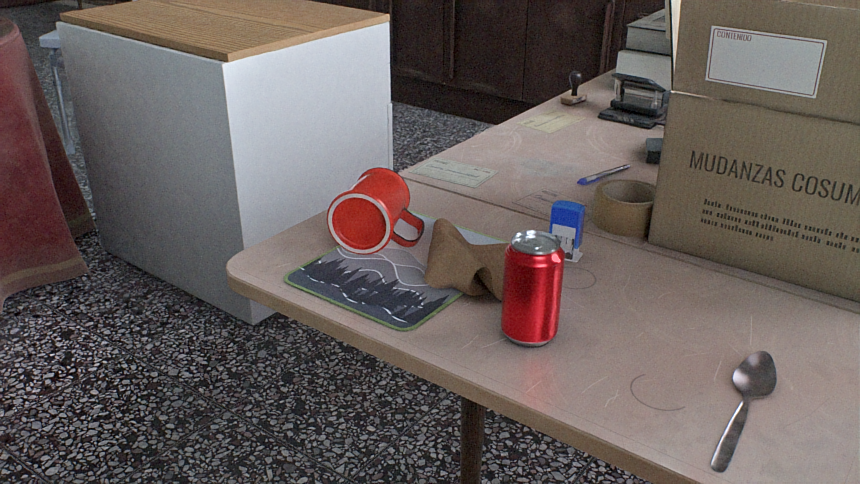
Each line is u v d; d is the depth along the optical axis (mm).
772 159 992
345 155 2406
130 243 2573
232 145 2047
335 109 2313
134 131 2309
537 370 870
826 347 910
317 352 2186
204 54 2009
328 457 1820
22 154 2272
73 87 2432
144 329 2281
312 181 2324
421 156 3512
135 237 2538
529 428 1914
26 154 2281
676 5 1013
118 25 2225
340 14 2373
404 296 1002
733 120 1001
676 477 734
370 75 2392
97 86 2344
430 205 1248
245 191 2127
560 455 1832
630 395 832
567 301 997
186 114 2118
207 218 2240
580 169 1385
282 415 1950
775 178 998
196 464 1797
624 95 1676
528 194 1285
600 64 3380
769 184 1006
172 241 2405
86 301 2414
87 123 2460
